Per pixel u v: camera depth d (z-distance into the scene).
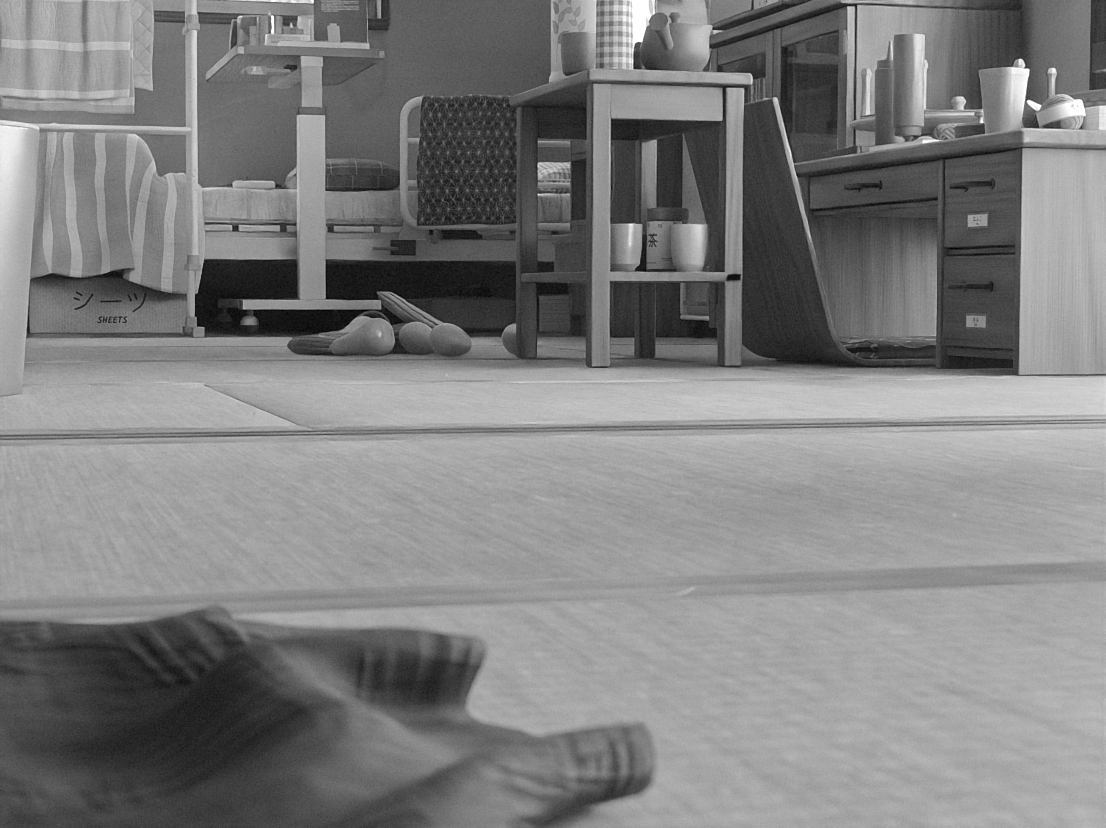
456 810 0.424
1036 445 1.646
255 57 5.637
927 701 0.619
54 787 0.481
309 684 0.511
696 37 3.311
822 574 0.884
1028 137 2.947
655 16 3.230
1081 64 3.995
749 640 0.723
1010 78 3.095
